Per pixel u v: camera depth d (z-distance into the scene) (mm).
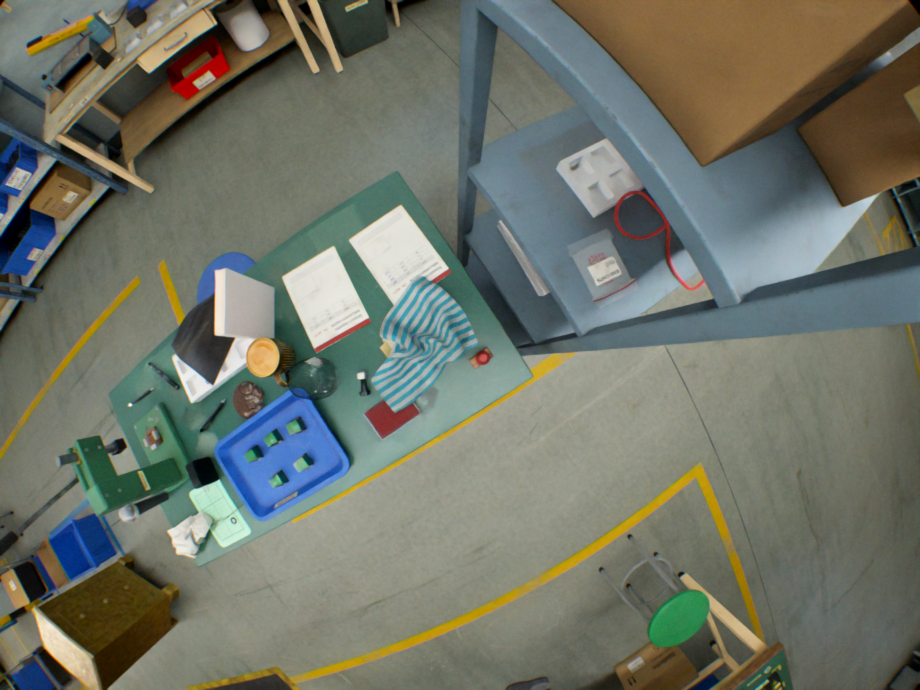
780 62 118
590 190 610
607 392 1481
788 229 230
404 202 738
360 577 1444
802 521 1450
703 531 1453
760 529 1451
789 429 1474
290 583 1439
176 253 1502
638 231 615
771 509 1455
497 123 1529
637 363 1486
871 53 90
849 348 1493
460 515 1459
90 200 1355
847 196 219
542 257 612
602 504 1461
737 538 1450
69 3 610
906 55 92
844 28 72
